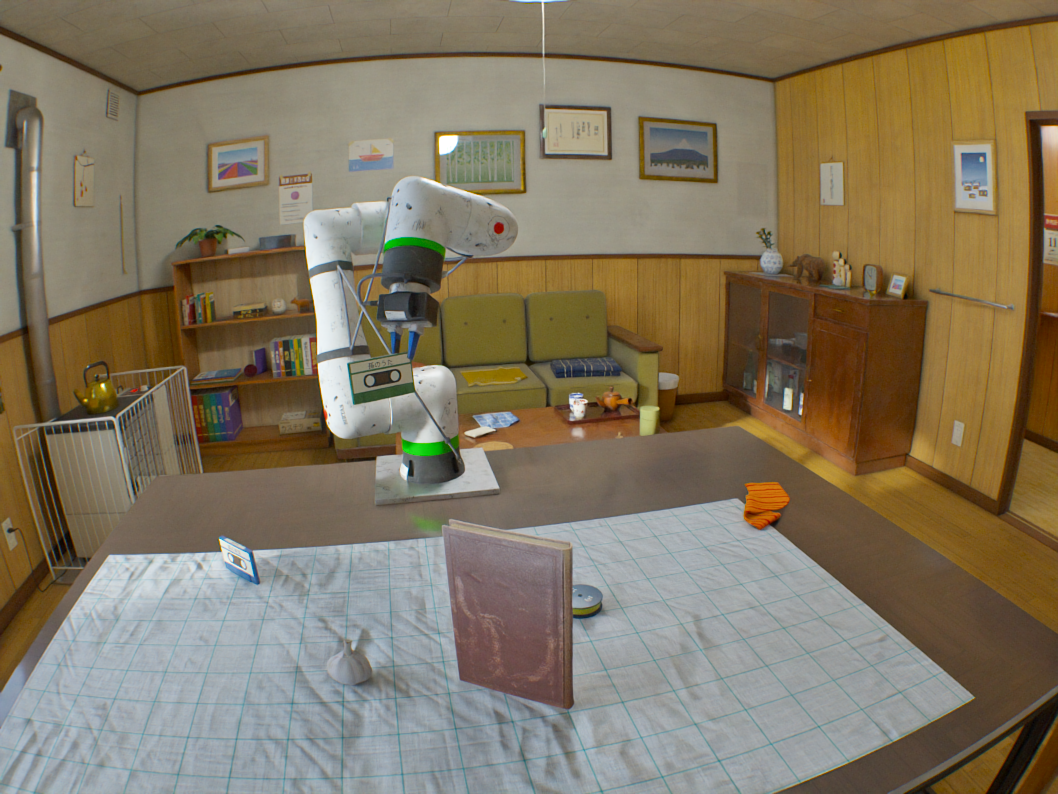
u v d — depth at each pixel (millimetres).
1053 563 2078
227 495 1400
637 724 721
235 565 1046
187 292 3543
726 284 4412
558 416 2890
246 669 795
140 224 3441
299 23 2674
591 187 4087
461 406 3377
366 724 714
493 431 2665
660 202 4217
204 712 691
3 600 1712
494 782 629
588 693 785
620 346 3864
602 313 4002
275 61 3284
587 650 878
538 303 3898
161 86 3207
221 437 3661
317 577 1065
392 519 1304
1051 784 953
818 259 3765
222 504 1349
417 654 866
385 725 715
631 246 4255
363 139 3675
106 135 2820
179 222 3514
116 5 1785
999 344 2535
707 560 1117
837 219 3742
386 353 3738
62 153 2318
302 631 903
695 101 4073
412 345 1003
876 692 720
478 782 628
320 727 699
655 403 3678
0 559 1753
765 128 4235
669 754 665
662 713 738
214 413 3612
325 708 736
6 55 1575
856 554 1093
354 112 3612
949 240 2791
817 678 770
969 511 2675
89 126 2576
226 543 1041
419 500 1390
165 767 576
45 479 2244
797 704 725
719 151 4209
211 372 3715
